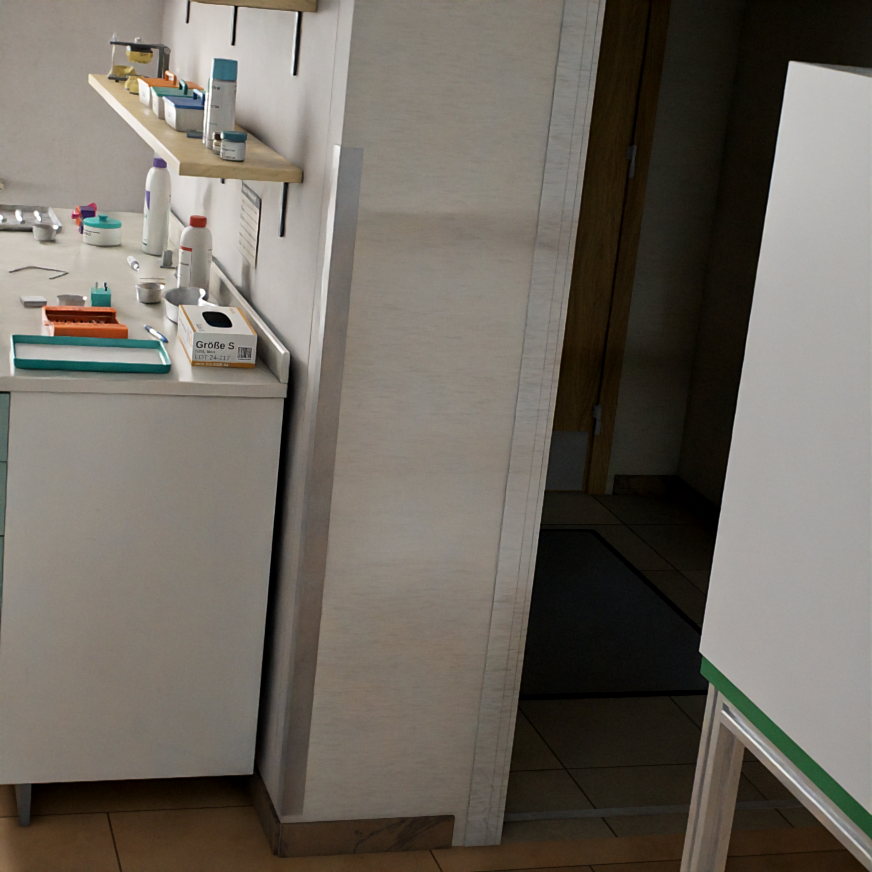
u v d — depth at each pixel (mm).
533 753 3914
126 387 3182
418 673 3346
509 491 3284
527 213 3145
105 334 3405
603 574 5082
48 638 3286
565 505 5691
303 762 3328
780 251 2089
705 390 5715
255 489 3318
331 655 3283
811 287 2018
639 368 5758
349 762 3358
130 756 3401
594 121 5476
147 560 3297
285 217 3420
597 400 5759
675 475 5903
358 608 3271
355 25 2963
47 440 3178
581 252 5588
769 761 2125
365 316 3113
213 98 3402
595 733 4048
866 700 1891
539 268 3175
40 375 3145
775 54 5308
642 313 5704
